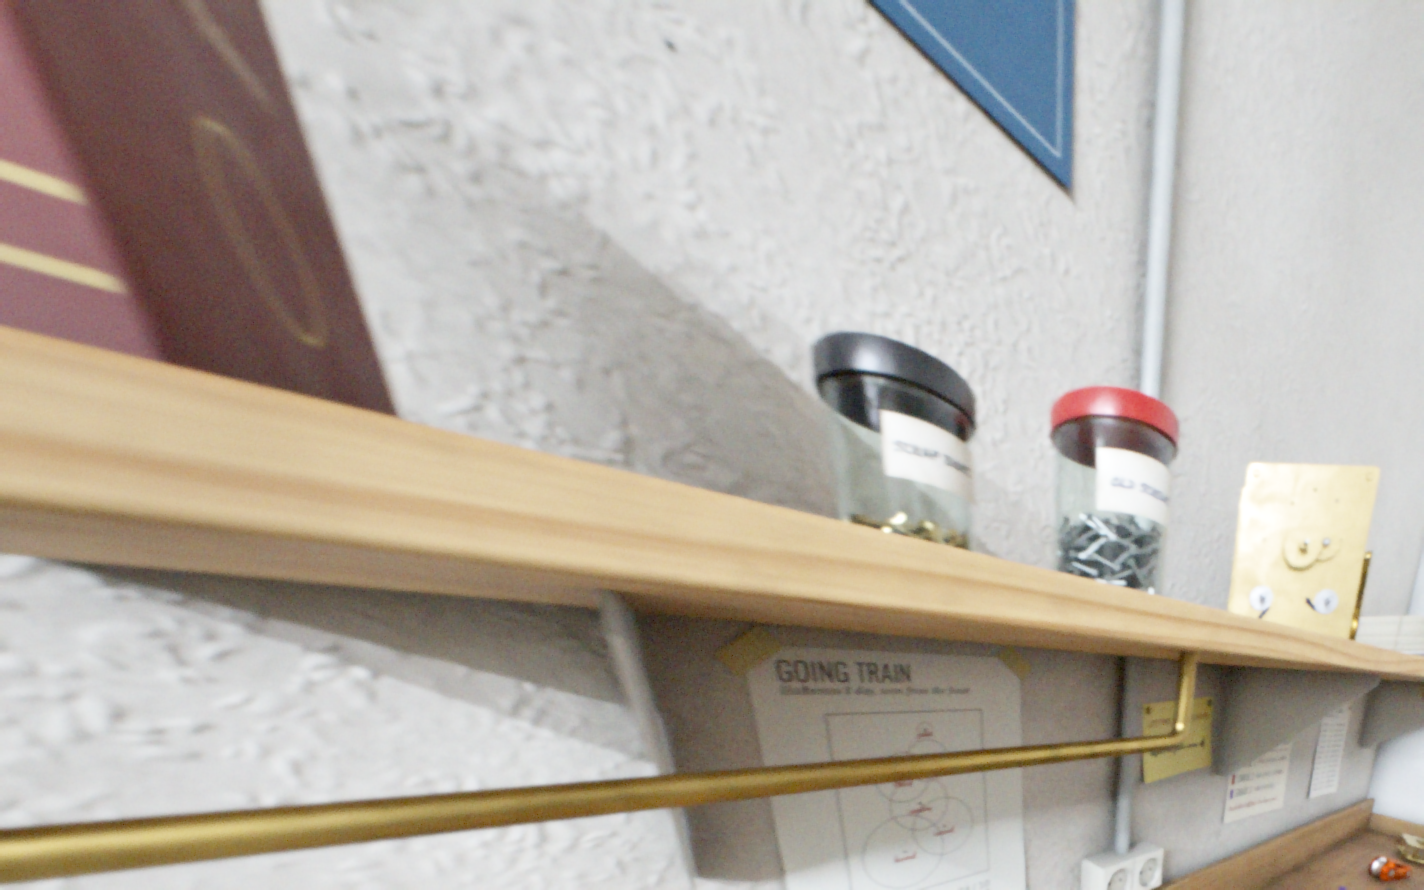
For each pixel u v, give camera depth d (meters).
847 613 0.151
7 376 0.059
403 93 0.190
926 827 0.425
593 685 0.266
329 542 0.077
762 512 0.112
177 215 0.092
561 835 0.271
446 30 0.193
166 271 0.087
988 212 0.341
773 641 0.316
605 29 0.218
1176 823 0.702
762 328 0.277
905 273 0.317
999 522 0.404
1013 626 0.166
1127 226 0.417
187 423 0.067
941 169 0.317
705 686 0.299
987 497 0.391
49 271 0.076
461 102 0.199
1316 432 0.703
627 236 0.236
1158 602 0.211
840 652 0.345
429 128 0.196
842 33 0.270
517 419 0.227
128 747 0.185
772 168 0.264
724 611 0.193
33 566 0.167
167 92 0.096
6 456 0.060
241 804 0.204
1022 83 0.333
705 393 0.268
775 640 0.316
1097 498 0.262
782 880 0.356
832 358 0.190
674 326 0.254
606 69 0.221
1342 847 1.163
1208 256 0.486
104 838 0.079
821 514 0.318
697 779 0.131
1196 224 0.467
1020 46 0.327
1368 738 1.162
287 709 0.205
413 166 0.195
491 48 0.201
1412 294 0.800
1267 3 0.460
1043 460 0.417
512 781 0.254
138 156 0.086
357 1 0.180
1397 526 1.002
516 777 0.255
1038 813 0.513
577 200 0.224
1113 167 0.396
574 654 0.258
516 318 0.220
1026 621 0.167
